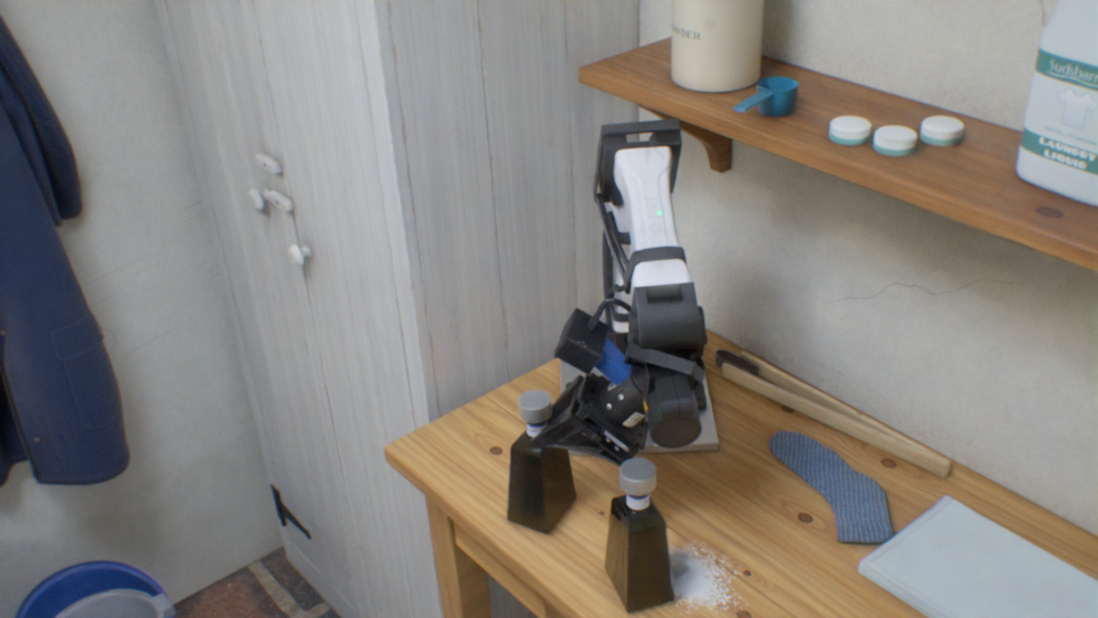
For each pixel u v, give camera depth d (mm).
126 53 1979
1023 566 1311
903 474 1474
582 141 1674
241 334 2248
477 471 1523
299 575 2577
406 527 1937
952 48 1271
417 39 1417
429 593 1971
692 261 1766
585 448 1331
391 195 1510
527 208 1654
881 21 1330
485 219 1609
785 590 1311
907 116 1291
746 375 1641
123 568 2259
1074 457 1350
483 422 1615
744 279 1688
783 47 1461
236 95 1802
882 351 1526
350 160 1568
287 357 2086
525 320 1744
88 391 1967
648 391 1236
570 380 1665
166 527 2426
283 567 2602
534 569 1361
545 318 1772
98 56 1950
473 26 1465
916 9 1288
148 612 2143
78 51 1925
